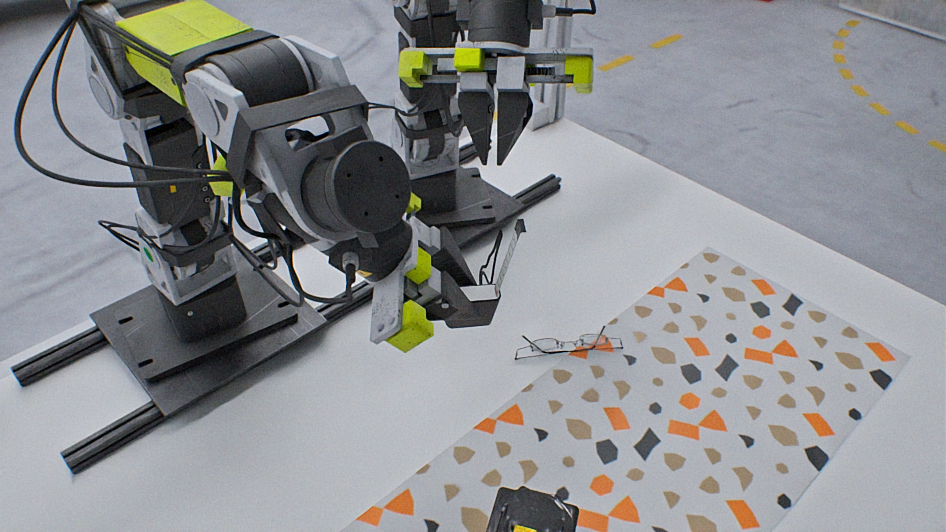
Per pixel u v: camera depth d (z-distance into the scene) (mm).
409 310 498
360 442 757
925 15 3496
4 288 2120
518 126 607
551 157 1176
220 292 797
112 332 837
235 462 737
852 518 695
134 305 859
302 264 971
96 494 708
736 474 730
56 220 2368
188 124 658
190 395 769
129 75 577
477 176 1078
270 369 831
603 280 951
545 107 1230
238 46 473
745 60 3315
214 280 798
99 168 2601
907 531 686
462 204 1017
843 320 897
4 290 2114
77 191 2493
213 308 805
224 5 3761
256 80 457
